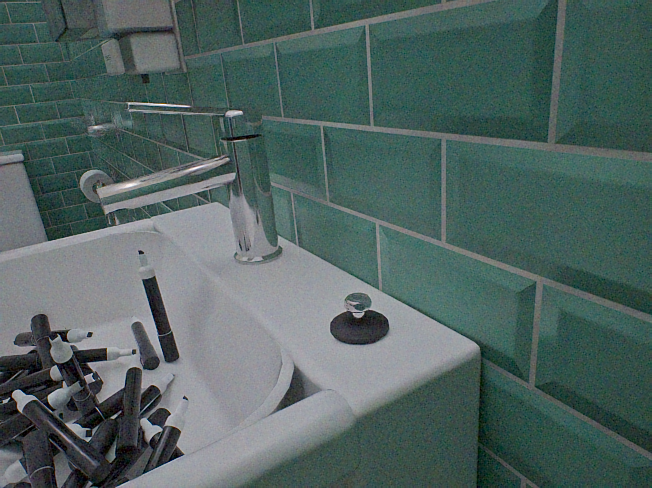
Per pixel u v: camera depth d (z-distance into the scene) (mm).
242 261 486
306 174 475
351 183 410
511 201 273
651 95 199
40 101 1975
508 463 333
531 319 283
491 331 313
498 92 262
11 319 586
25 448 354
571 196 241
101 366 546
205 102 676
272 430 261
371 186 386
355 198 411
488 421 339
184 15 656
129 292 643
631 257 223
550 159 246
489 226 292
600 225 232
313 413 271
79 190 2138
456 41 277
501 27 250
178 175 430
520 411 310
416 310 371
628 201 218
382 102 347
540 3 229
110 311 639
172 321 595
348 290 411
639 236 218
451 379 310
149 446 421
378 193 380
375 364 309
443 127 303
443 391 308
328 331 352
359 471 289
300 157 476
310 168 465
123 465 372
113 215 412
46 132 2014
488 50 260
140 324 603
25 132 1975
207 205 718
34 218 1918
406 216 358
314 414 270
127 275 642
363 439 280
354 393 284
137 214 1490
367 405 277
